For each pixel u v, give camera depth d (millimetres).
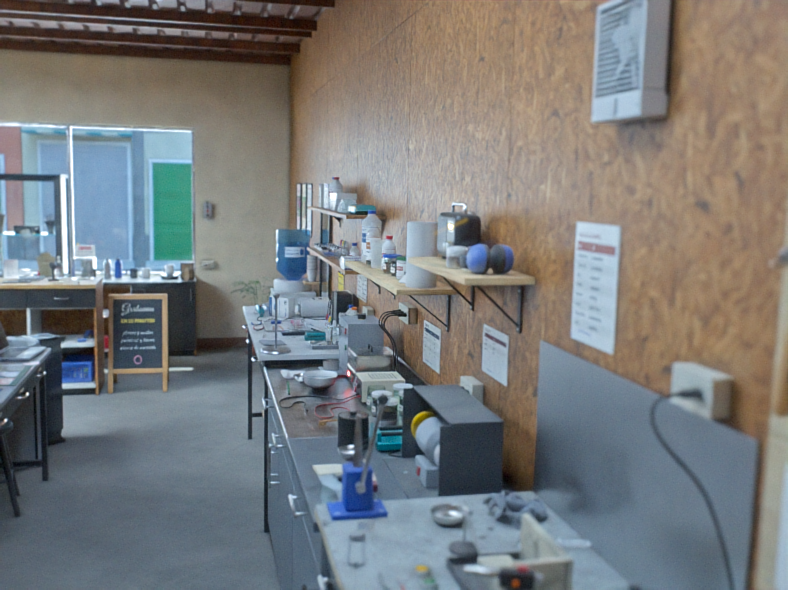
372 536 1920
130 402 6372
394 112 3827
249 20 6261
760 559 1296
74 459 5049
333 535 1921
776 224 1282
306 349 4073
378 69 4168
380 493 2324
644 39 1549
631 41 1594
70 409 6141
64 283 6418
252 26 6272
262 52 8008
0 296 6272
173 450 5260
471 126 2733
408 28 3557
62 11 5965
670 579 1570
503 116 2442
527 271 2269
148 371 6683
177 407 6261
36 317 6611
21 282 6387
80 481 4684
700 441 1472
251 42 7377
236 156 8324
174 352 8075
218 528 4092
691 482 1500
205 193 8304
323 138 6079
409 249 2895
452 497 2173
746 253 1353
